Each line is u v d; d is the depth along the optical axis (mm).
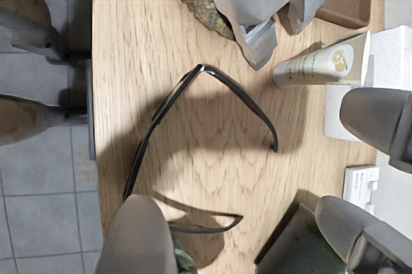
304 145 297
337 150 317
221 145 261
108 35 211
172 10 226
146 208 64
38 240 969
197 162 255
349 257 97
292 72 236
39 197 951
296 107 286
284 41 269
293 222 269
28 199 938
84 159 991
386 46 212
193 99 245
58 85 921
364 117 84
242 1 132
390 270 75
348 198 319
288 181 297
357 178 314
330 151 313
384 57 215
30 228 953
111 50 214
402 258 76
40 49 599
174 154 246
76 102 952
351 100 91
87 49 937
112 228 55
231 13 144
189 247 266
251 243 292
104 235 234
